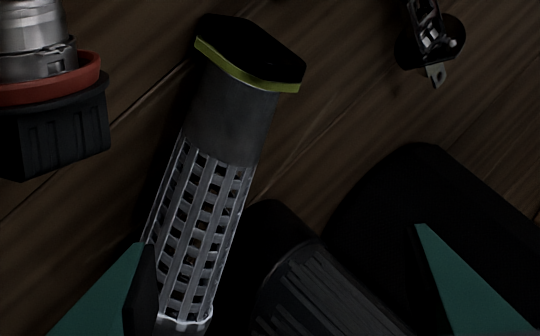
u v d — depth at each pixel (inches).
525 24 17.67
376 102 15.35
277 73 11.35
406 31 14.33
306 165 14.78
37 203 11.25
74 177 11.47
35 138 8.82
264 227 13.92
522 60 18.24
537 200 21.92
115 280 7.91
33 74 8.79
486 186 16.44
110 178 11.91
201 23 11.79
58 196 11.43
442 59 14.29
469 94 17.39
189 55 11.94
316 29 13.43
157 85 11.77
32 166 8.81
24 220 11.23
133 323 7.53
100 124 9.24
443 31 14.52
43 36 8.83
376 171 16.05
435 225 15.42
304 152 14.60
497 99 18.26
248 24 12.07
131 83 11.43
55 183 11.30
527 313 14.52
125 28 10.97
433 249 8.05
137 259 8.33
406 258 8.58
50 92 8.69
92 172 11.64
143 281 8.05
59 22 8.95
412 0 13.95
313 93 14.06
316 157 14.87
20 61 8.75
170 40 11.55
